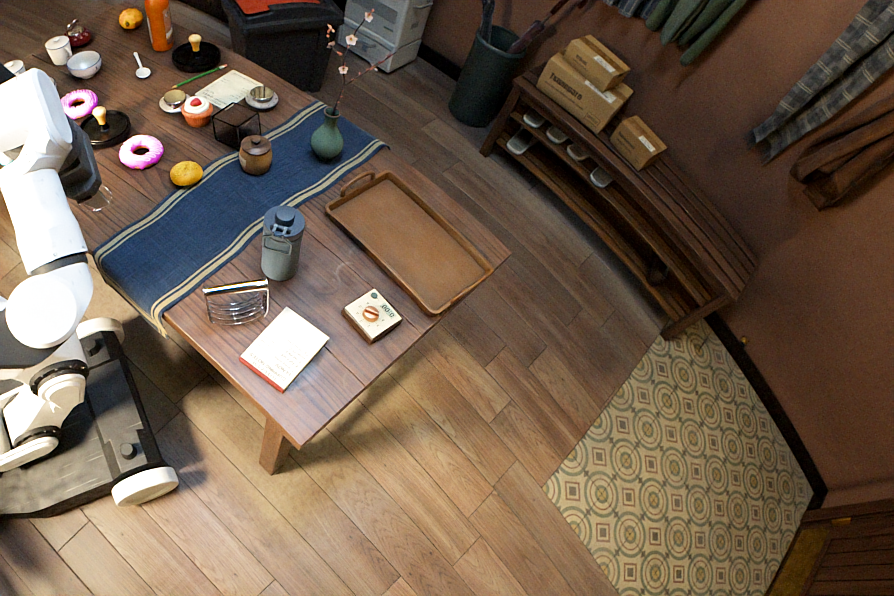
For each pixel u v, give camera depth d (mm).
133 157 1046
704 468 1657
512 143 1638
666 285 1586
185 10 1911
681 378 1682
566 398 1714
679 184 1274
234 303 1047
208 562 1767
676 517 1660
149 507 1787
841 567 1255
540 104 1337
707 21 736
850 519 1301
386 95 1819
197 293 1053
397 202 1032
